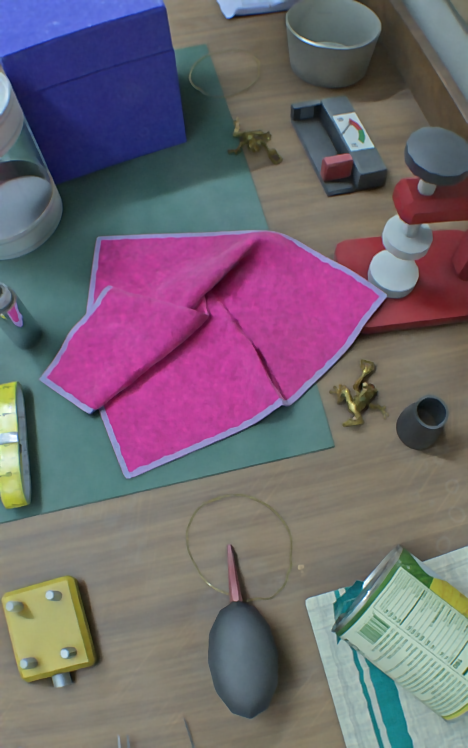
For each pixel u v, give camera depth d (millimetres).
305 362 468
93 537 440
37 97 425
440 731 394
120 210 516
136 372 457
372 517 438
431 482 444
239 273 491
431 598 350
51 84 418
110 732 401
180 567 432
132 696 408
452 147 323
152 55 427
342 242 486
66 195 523
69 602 411
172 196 518
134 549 436
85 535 440
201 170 526
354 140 504
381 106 548
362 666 408
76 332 470
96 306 478
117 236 505
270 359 469
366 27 531
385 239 417
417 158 324
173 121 506
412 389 464
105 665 414
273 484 447
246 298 484
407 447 451
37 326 472
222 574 430
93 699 408
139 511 444
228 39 582
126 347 461
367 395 454
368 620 351
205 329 475
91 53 404
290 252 495
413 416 419
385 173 500
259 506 443
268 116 546
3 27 386
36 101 428
